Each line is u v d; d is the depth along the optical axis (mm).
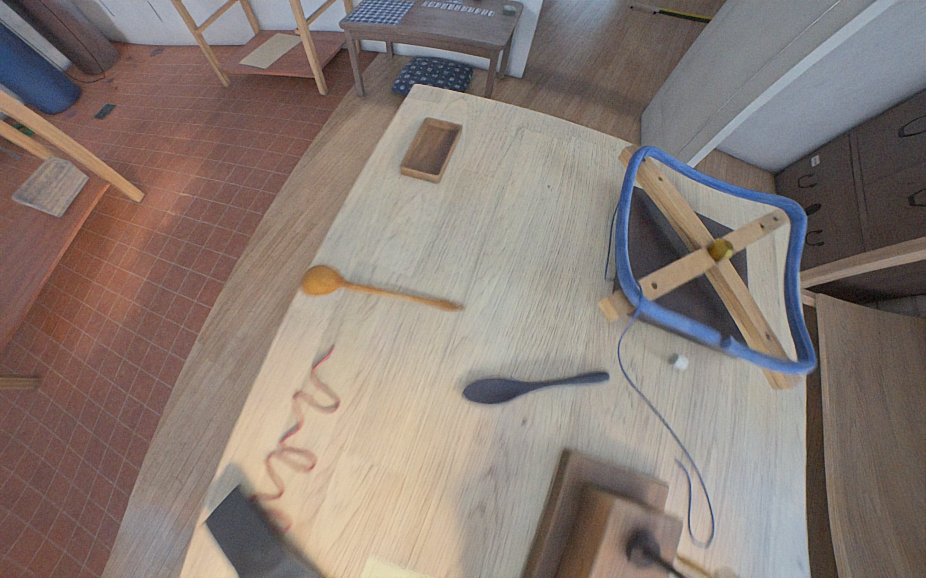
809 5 657
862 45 987
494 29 1144
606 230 379
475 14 1190
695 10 1916
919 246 743
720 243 284
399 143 432
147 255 1417
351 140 1544
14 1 1679
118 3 1840
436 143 424
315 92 1683
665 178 329
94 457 1143
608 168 408
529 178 405
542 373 333
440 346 346
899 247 767
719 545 269
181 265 1384
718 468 292
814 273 929
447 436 320
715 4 1928
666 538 216
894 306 1073
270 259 1363
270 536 279
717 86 869
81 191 1320
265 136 1595
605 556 217
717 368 323
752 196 308
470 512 298
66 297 1387
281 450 322
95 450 1151
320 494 309
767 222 309
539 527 291
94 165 1207
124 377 1241
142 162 1630
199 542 296
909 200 922
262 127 1620
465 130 435
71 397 1225
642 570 211
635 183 399
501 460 311
